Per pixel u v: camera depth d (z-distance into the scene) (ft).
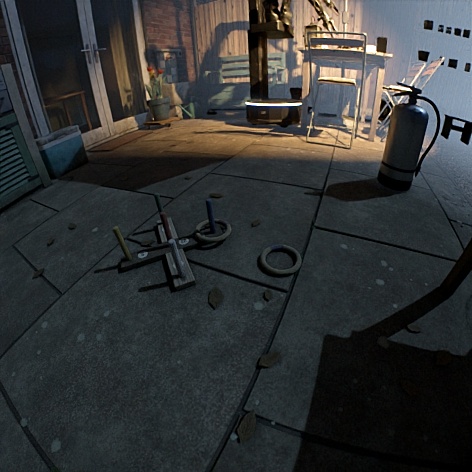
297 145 5.071
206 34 9.374
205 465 0.858
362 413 1.007
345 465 0.794
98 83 6.334
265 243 2.303
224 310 1.699
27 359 1.261
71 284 1.940
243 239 2.373
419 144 2.597
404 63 6.757
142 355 1.399
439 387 1.000
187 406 1.131
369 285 1.774
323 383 1.198
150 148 5.712
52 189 4.130
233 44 9.322
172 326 1.594
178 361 1.358
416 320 1.434
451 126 6.607
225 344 1.470
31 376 1.158
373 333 1.421
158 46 7.858
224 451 0.922
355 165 4.001
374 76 7.710
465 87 5.954
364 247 2.159
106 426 0.985
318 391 1.162
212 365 1.349
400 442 0.818
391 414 0.960
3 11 2.758
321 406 1.086
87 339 1.472
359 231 2.358
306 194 3.095
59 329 1.521
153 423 1.035
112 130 7.588
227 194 3.193
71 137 4.727
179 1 7.669
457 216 2.515
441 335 1.285
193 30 9.015
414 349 1.257
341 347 1.376
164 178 3.848
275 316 1.629
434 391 0.991
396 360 1.226
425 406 0.937
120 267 2.120
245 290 1.845
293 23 7.689
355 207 2.761
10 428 0.820
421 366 1.148
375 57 4.208
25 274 2.038
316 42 3.844
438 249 2.019
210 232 2.390
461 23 4.595
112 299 1.798
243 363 1.353
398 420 0.920
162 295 1.833
